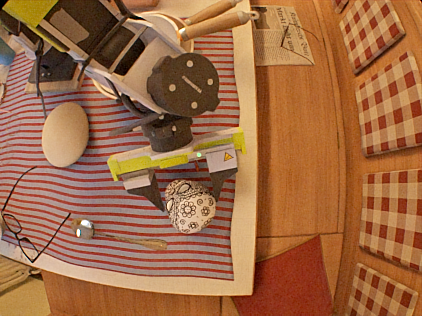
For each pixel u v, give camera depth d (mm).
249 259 406
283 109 751
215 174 321
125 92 220
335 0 601
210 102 227
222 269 404
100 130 416
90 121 417
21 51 429
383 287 434
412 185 382
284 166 743
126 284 404
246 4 429
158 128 263
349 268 658
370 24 452
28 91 406
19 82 424
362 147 602
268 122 749
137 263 404
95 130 416
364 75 576
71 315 719
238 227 408
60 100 420
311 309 629
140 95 216
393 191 454
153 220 408
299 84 755
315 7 773
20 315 640
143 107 267
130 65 234
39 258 405
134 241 394
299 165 743
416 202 365
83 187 411
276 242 733
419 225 347
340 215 735
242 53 422
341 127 748
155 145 290
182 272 403
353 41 566
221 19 315
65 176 412
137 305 724
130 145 414
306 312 627
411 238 368
